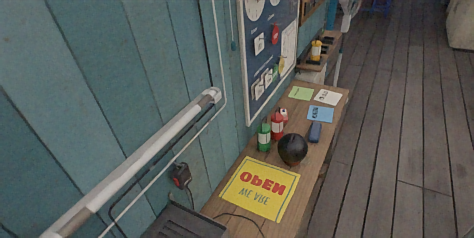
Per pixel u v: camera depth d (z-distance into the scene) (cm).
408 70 360.7
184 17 75.7
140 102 68.8
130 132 68.3
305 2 171.0
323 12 233.1
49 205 53.8
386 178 223.7
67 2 47.5
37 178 50.4
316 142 140.6
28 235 51.5
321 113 161.2
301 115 161.6
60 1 46.4
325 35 234.7
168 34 71.8
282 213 110.2
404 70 361.4
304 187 120.1
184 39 78.1
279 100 175.7
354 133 269.8
